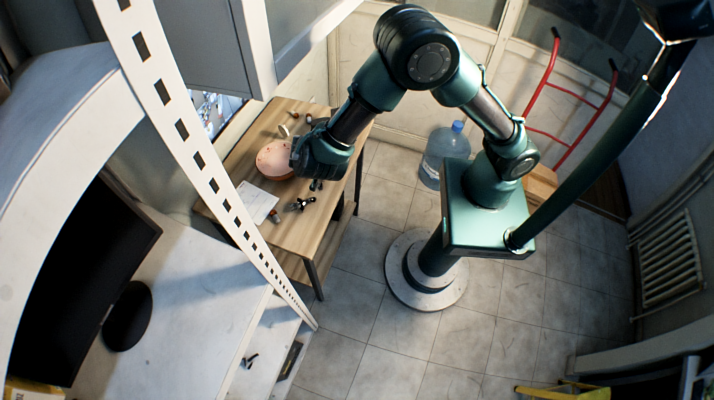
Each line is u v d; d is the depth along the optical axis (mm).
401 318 1357
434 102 1599
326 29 457
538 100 1276
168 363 395
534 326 1284
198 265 503
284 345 811
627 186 1719
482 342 1265
